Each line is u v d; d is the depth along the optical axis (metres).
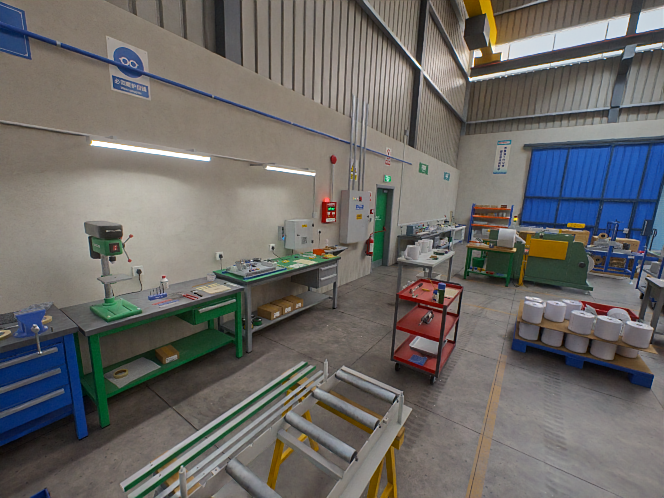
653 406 2.588
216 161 3.187
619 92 9.715
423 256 4.992
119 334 2.645
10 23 1.863
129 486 1.011
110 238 2.068
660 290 3.694
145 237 2.707
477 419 2.346
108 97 2.333
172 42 2.658
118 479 1.742
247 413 1.378
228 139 3.269
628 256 6.827
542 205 11.292
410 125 7.921
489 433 2.207
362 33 5.428
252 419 2.249
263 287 4.046
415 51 7.517
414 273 6.984
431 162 9.399
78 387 1.946
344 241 5.407
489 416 2.384
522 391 2.722
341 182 5.270
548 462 1.978
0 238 1.965
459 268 7.714
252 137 3.532
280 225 4.145
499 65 11.276
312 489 1.730
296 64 4.176
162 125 2.689
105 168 2.383
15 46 1.894
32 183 2.052
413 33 7.261
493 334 3.888
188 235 3.046
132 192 2.567
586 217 10.582
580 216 10.668
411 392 2.643
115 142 2.047
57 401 1.862
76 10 2.109
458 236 11.692
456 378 2.881
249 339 3.156
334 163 4.930
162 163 2.736
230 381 2.692
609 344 3.017
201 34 3.022
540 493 1.763
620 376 3.032
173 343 2.981
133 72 2.443
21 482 1.701
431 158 9.339
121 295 2.582
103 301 2.429
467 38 9.348
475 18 9.040
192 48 2.809
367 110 5.474
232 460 1.034
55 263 2.214
